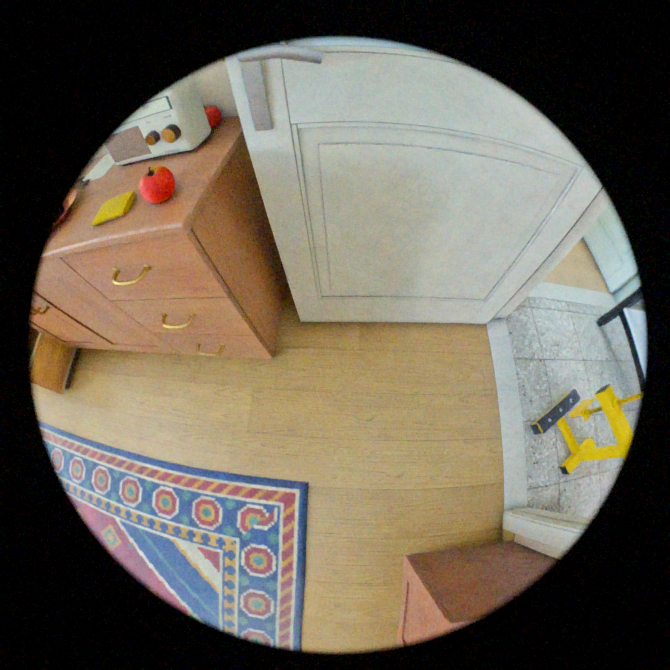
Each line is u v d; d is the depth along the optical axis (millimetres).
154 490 919
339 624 715
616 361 1092
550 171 456
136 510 878
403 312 1118
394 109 392
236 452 998
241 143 553
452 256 781
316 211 649
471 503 893
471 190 551
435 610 419
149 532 843
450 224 662
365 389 1092
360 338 1183
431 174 525
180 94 352
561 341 1152
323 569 816
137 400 1083
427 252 773
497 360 1123
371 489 937
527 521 699
